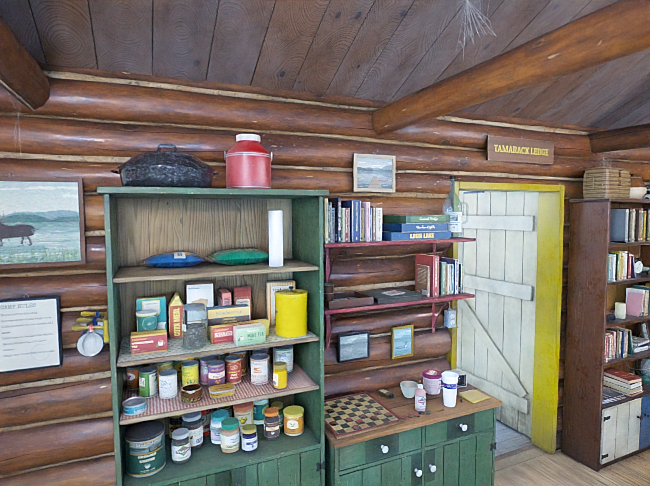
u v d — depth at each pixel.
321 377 1.871
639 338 3.222
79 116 1.821
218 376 1.832
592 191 2.905
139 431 1.687
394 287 2.516
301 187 2.227
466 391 2.404
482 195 3.737
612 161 3.310
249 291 2.025
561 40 1.284
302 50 1.923
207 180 1.729
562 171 3.017
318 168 2.289
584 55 1.238
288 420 1.952
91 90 1.798
